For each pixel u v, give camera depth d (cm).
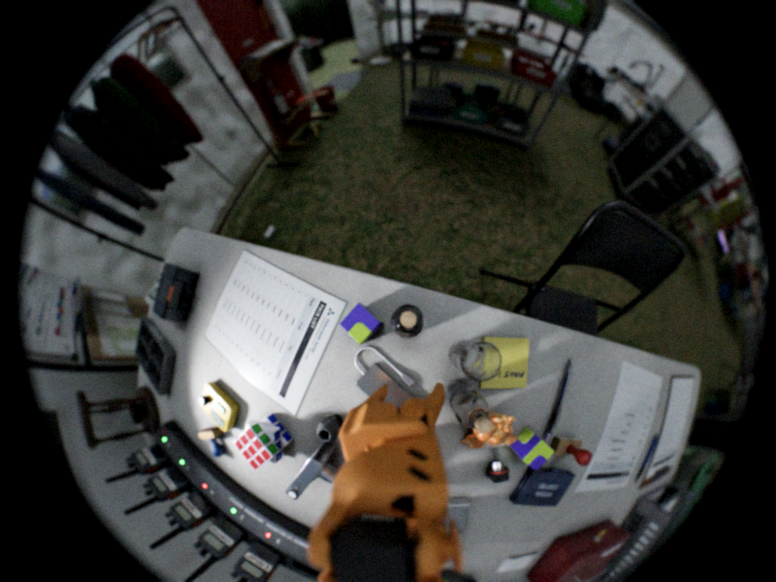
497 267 101.4
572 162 116.7
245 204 133.4
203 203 103.1
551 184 111.1
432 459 8.0
